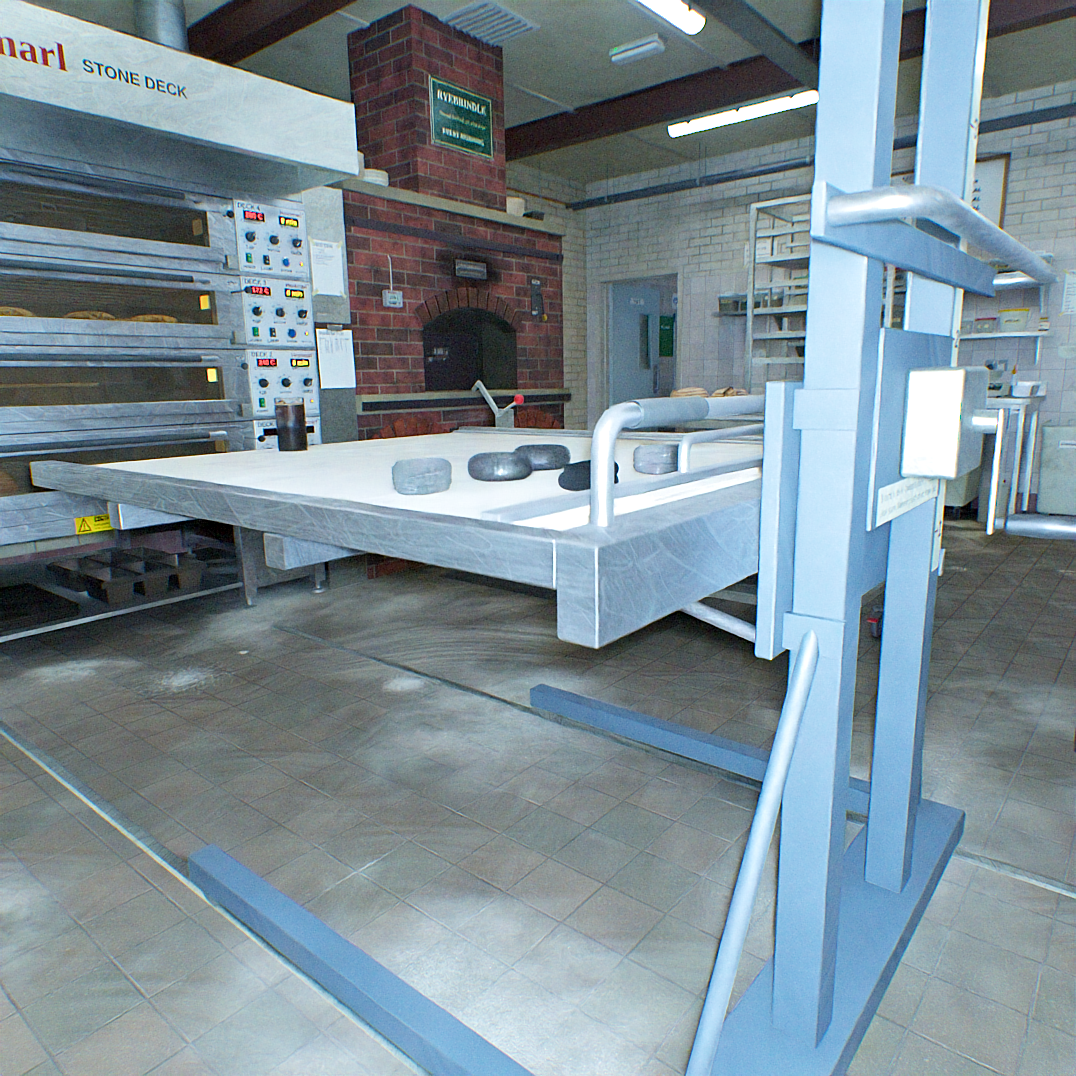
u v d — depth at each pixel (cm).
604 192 770.6
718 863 171.5
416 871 170.7
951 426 102.5
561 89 525.9
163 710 257.9
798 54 411.8
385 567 431.1
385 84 423.7
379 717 249.4
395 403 415.8
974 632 319.9
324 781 210.0
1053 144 538.2
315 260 374.7
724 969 95.0
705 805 194.8
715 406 102.4
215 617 360.2
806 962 110.2
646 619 79.6
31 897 164.4
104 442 298.2
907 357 105.0
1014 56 484.9
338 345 388.1
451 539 83.4
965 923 151.4
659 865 171.2
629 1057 123.0
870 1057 122.2
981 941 146.6
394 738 234.5
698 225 713.7
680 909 156.9
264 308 353.9
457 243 443.6
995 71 508.6
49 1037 128.8
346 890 164.7
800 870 108.3
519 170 705.5
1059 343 555.2
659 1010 132.0
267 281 353.5
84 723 249.1
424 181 423.4
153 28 326.3
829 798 103.7
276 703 261.9
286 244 358.6
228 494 112.2
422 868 171.7
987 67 501.6
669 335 912.1
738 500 95.5
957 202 73.7
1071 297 546.1
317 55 464.1
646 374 866.8
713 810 192.5
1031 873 165.3
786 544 100.0
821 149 90.6
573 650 307.6
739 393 308.5
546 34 441.6
